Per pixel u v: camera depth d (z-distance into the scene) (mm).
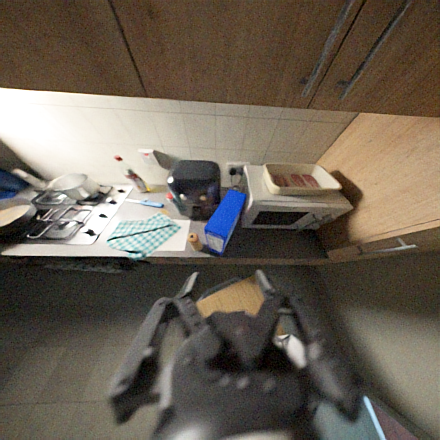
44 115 496
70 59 212
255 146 611
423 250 572
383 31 170
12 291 1120
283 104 267
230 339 76
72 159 682
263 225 622
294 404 51
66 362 881
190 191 478
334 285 1100
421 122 330
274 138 576
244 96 256
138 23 182
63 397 792
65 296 1117
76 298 1112
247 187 546
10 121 515
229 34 190
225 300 604
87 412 763
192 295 125
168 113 489
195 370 62
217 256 564
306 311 92
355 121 493
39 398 785
